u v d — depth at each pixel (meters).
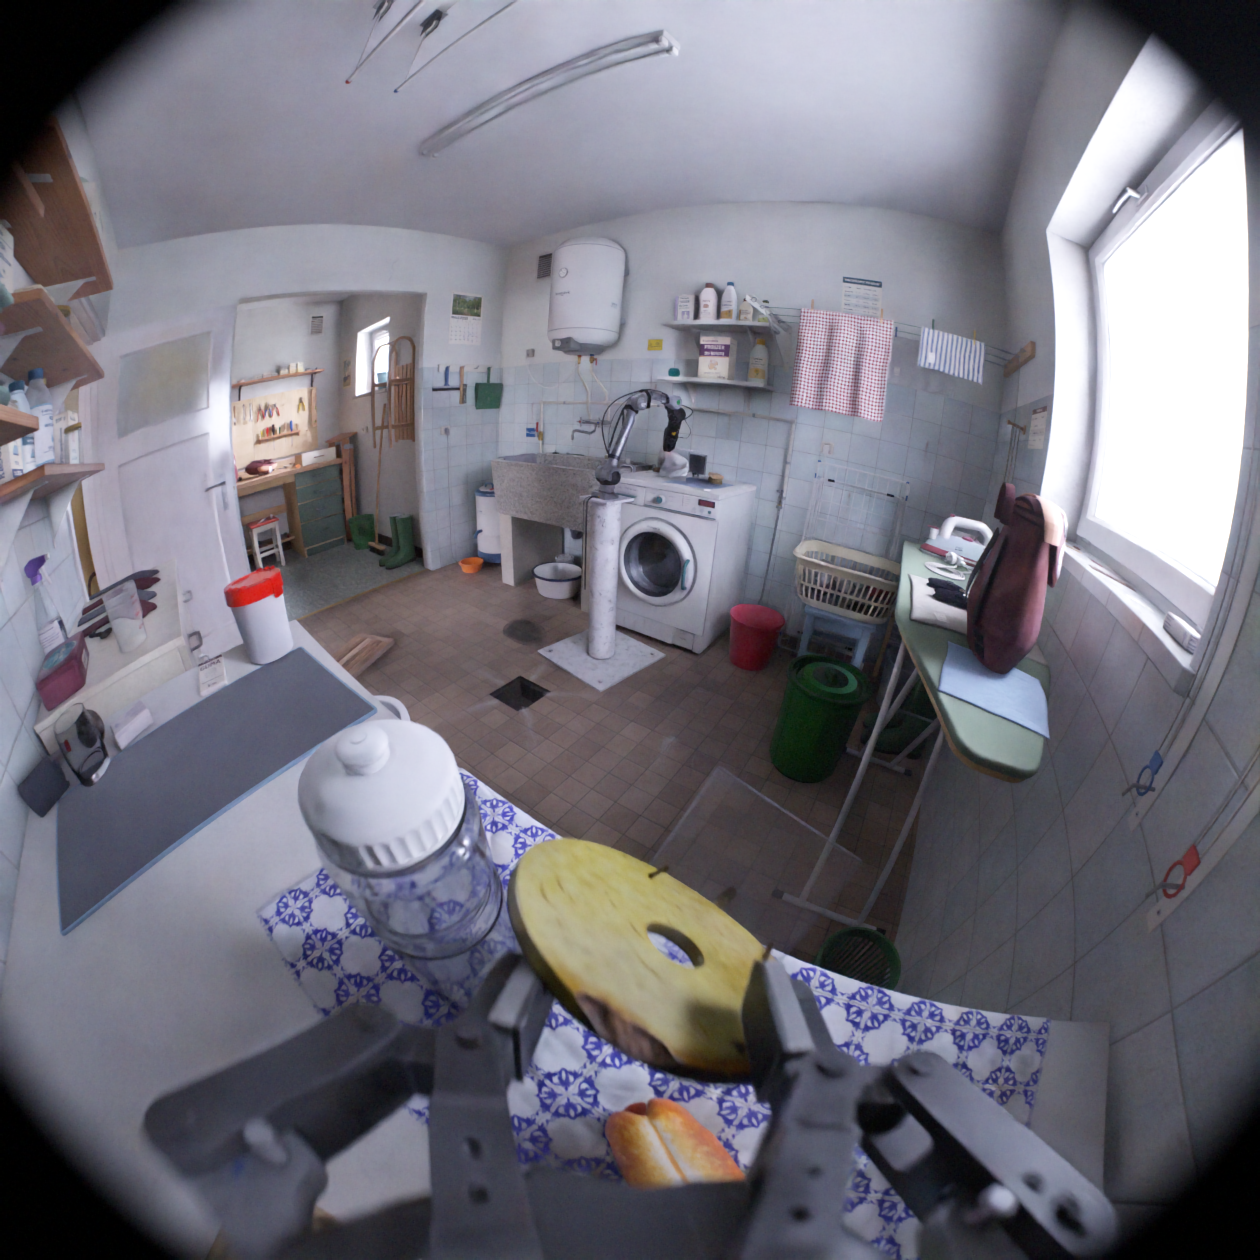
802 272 1.756
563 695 1.976
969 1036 0.165
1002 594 0.545
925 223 1.246
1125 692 0.376
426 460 2.842
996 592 0.561
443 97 0.580
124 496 0.971
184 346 0.969
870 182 1.110
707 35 0.351
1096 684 0.479
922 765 1.640
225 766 0.344
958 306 1.401
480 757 1.584
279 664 0.534
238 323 2.160
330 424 3.587
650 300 2.258
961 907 0.677
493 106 0.694
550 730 1.761
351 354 3.175
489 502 3.082
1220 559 0.222
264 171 0.541
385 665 2.050
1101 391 0.628
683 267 2.062
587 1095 0.168
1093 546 0.775
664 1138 0.118
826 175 1.177
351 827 0.113
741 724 1.873
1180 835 0.154
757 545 2.543
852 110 0.600
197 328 0.978
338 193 1.059
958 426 1.682
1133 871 0.214
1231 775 0.101
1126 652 0.395
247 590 0.473
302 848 0.297
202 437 1.314
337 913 0.253
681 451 2.572
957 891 0.744
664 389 2.466
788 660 2.376
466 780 0.408
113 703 0.364
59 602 0.373
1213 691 0.160
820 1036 0.063
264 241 1.085
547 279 2.524
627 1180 0.094
